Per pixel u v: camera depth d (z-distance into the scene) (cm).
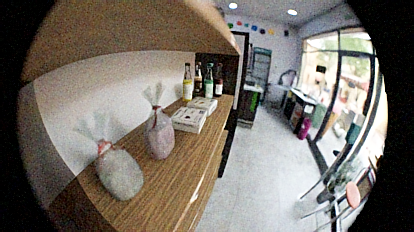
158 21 8.1
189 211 41.7
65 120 15.9
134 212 16.4
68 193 6.1
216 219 90.3
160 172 27.6
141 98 45.1
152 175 26.4
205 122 51.3
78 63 16.5
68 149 16.6
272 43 309.4
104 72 26.0
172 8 5.6
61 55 5.8
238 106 92.4
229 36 18.7
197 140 40.5
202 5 6.2
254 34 319.6
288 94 293.8
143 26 8.8
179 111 49.5
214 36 16.2
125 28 8.0
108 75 27.8
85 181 18.1
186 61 73.6
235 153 183.3
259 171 147.6
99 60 22.8
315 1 58.1
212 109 59.0
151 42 20.8
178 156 33.4
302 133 200.4
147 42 20.0
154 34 13.5
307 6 92.8
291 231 54.9
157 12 5.9
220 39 18.5
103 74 25.9
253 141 210.5
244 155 178.7
